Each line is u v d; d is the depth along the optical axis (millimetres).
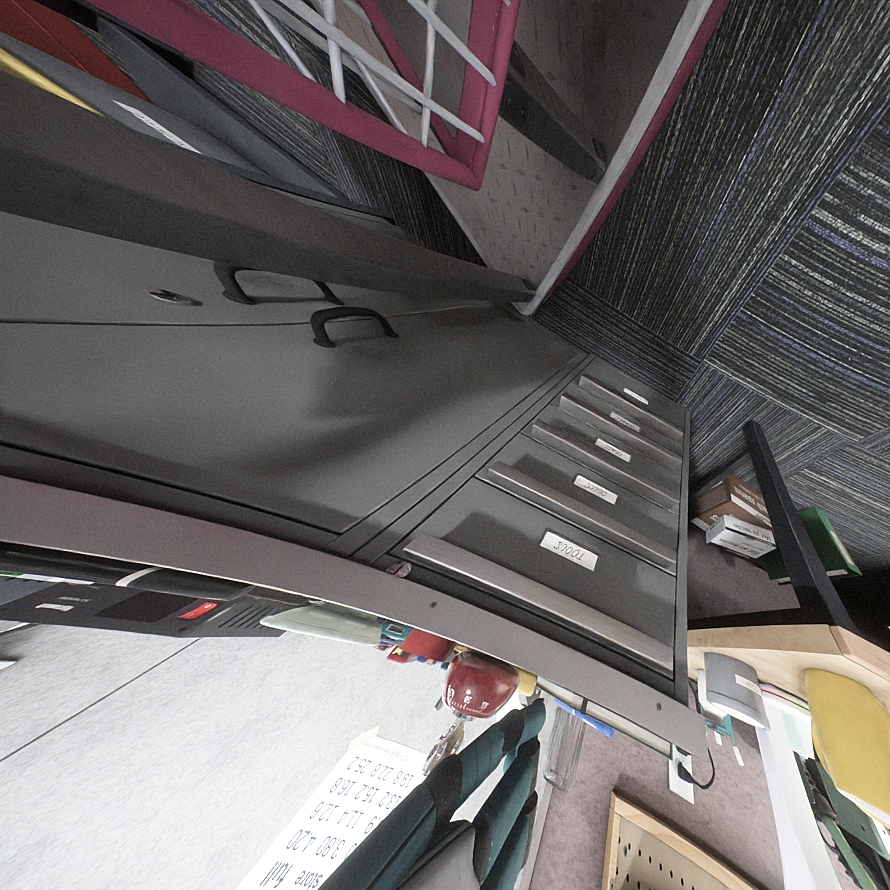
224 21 684
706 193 556
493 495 362
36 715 472
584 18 419
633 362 818
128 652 508
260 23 662
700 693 609
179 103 722
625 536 373
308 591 224
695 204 568
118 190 177
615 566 371
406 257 314
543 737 583
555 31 431
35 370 287
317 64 659
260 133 715
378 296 541
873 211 532
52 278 340
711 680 473
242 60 166
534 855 510
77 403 279
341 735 503
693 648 527
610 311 738
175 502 254
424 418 399
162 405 296
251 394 329
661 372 814
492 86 245
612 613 326
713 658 489
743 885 594
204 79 759
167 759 467
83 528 219
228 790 462
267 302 421
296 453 304
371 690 537
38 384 281
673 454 582
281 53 674
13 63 564
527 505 375
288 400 339
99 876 428
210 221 197
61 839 435
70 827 439
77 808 444
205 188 203
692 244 603
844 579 1295
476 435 420
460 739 257
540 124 308
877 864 585
